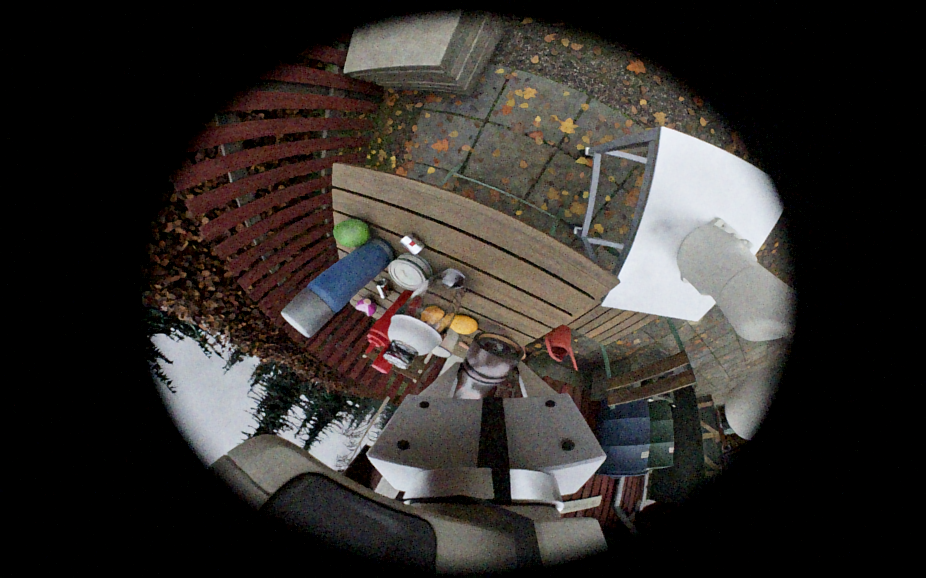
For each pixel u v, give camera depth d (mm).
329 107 334
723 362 924
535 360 1892
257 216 434
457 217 289
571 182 679
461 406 95
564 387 1725
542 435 64
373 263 336
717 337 809
